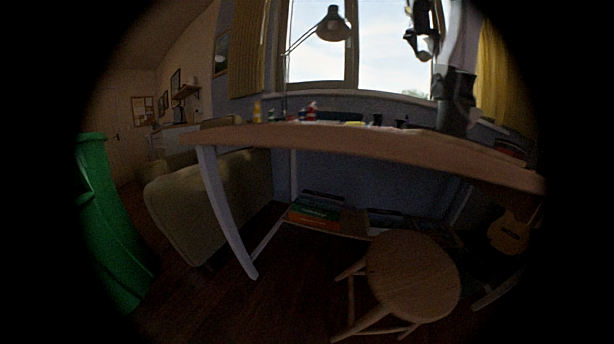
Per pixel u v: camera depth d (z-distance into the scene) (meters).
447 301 0.119
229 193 0.593
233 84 0.789
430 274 0.193
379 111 0.647
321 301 0.453
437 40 0.160
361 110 0.679
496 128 0.321
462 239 0.637
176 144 0.881
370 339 0.265
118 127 0.877
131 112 1.056
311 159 0.902
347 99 0.679
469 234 0.634
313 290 0.507
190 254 0.369
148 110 1.394
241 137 0.152
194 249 0.390
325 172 0.907
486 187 0.194
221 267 0.553
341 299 0.458
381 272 0.229
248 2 0.455
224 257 0.620
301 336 0.300
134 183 1.246
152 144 0.939
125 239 0.228
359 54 0.612
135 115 1.152
